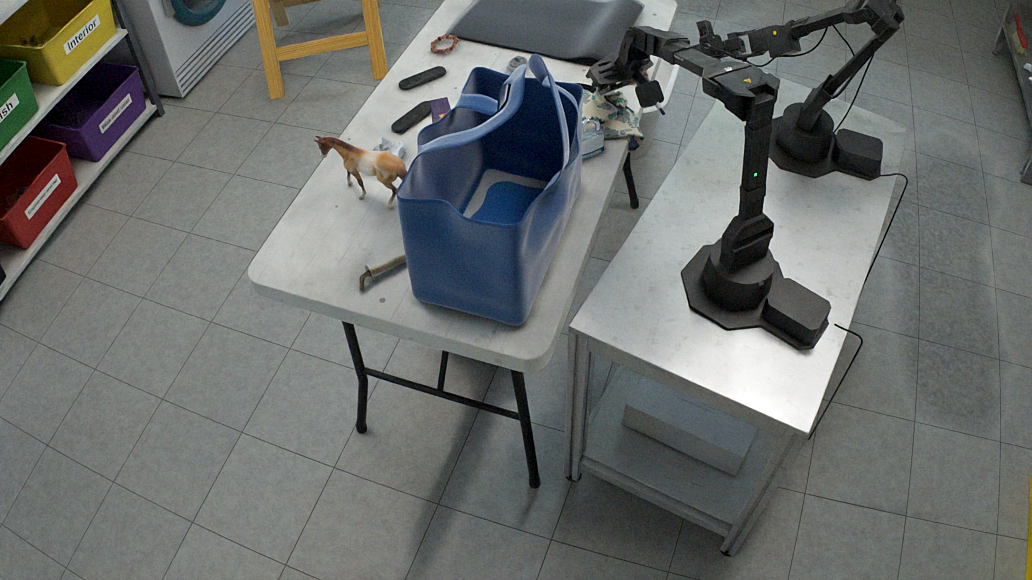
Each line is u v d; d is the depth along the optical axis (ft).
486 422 6.823
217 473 6.568
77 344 7.526
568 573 5.914
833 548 5.851
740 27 10.535
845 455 6.382
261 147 9.311
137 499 6.396
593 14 6.406
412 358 7.280
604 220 8.258
